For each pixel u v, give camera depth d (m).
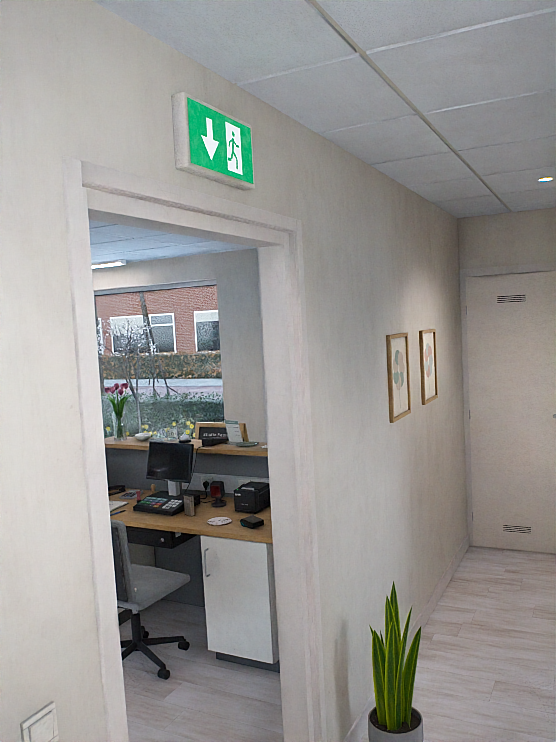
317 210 2.458
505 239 4.729
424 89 2.039
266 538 3.227
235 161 1.824
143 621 4.032
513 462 4.820
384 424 3.164
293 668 2.368
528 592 4.138
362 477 2.865
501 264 4.758
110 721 1.369
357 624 2.784
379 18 1.531
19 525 1.181
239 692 3.189
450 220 4.653
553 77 1.976
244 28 1.547
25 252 1.205
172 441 4.289
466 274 4.878
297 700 2.372
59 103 1.284
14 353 1.179
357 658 2.779
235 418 6.416
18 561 1.177
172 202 1.613
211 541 3.387
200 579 4.185
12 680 1.157
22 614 1.182
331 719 2.507
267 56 1.721
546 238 4.602
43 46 1.247
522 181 3.587
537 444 4.732
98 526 1.351
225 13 1.465
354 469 2.775
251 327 6.245
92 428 1.341
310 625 2.371
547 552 4.763
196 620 4.012
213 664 3.471
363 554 2.864
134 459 4.346
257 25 1.535
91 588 1.345
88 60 1.359
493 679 3.171
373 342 3.031
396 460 3.338
